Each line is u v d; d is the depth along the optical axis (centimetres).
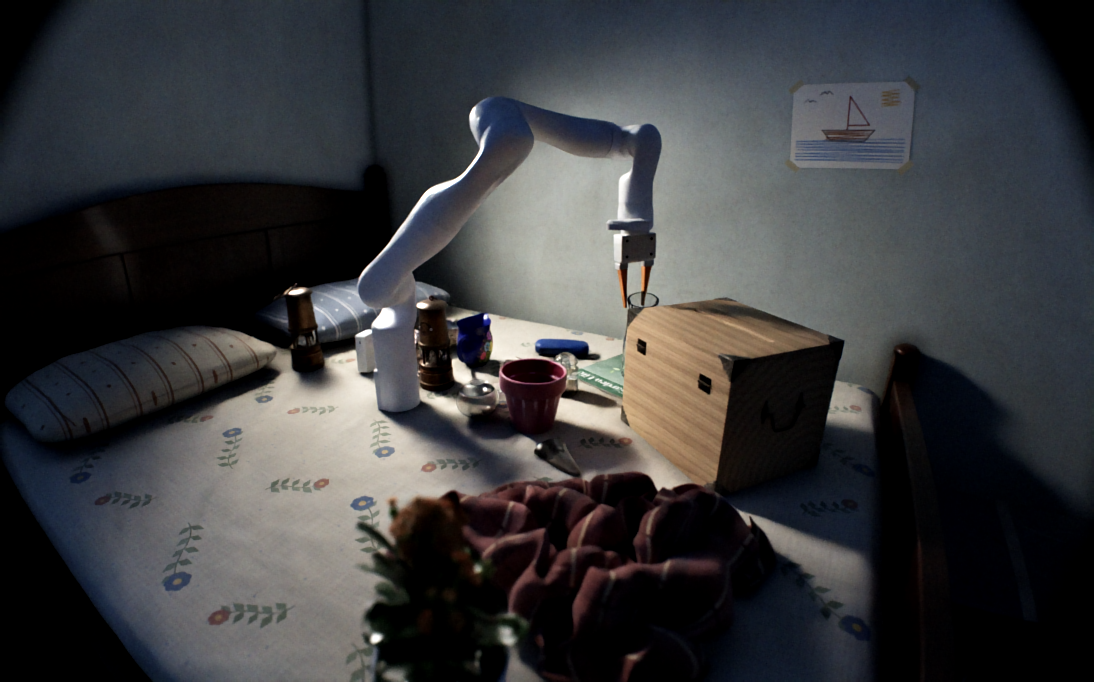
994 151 108.5
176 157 146.1
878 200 125.6
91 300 129.5
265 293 176.1
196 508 85.1
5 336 111.8
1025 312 114.1
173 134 143.9
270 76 166.1
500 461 98.8
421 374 128.4
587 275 175.9
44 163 116.0
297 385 130.3
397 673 38.4
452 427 111.1
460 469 96.5
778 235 141.1
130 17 125.1
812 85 125.5
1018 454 122.7
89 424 96.9
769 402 85.6
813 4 119.5
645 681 53.5
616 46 148.4
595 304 177.5
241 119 161.0
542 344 149.2
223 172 159.8
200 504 86.1
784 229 139.8
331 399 123.8
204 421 111.7
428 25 179.3
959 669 89.3
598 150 97.4
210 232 154.3
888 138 120.1
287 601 67.1
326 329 150.0
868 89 119.1
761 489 90.5
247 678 55.4
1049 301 110.4
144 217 136.6
